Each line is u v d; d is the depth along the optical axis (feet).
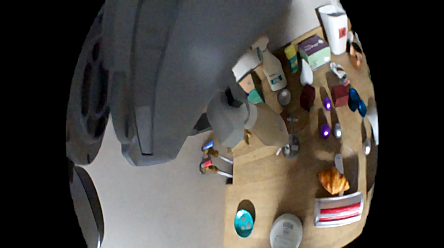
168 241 0.800
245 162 1.593
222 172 1.625
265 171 1.266
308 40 0.763
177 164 1.220
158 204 0.882
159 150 0.310
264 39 0.893
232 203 1.522
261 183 1.256
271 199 1.065
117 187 0.540
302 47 0.868
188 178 1.289
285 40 1.094
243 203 1.367
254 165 1.441
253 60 1.561
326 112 0.696
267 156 1.311
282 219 0.775
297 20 0.716
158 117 0.184
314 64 0.804
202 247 1.084
